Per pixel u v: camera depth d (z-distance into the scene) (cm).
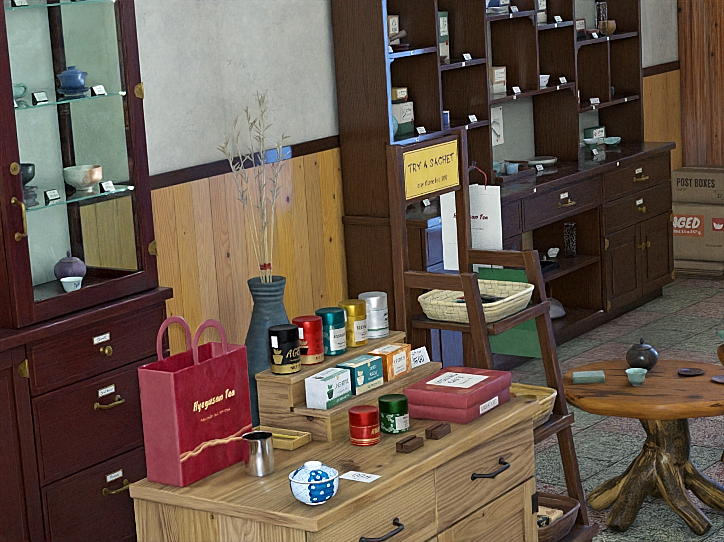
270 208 608.2
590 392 498.0
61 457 472.2
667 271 814.2
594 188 741.5
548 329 432.6
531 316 422.1
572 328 736.4
